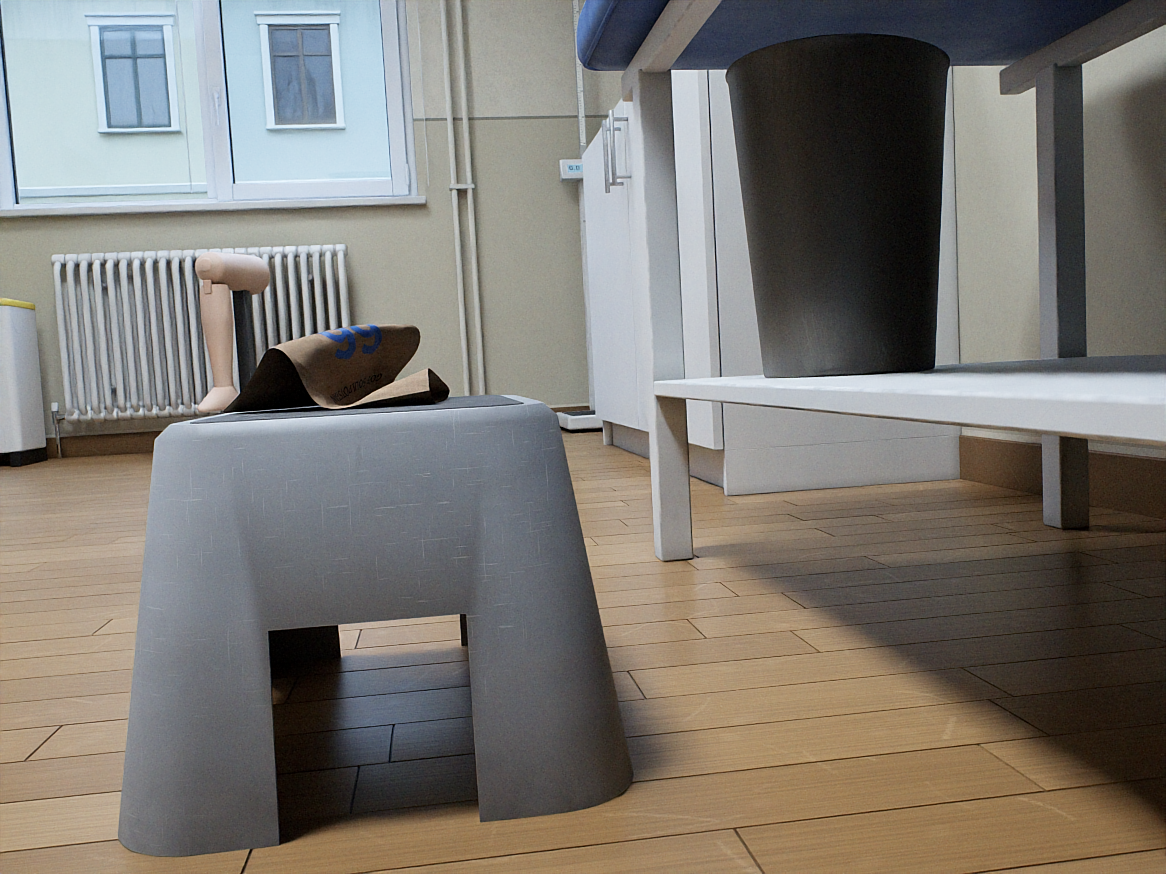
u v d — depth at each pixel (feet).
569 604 1.856
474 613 1.803
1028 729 2.071
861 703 2.278
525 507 1.836
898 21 3.818
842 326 3.073
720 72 5.645
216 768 1.728
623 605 3.323
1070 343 4.176
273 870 1.647
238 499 1.764
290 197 13.235
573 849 1.662
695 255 5.917
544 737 1.804
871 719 2.175
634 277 7.697
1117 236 4.543
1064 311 4.162
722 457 6.159
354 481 1.792
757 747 2.054
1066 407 1.370
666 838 1.682
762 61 2.992
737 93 3.135
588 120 13.207
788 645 2.763
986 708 2.203
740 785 1.876
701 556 4.080
